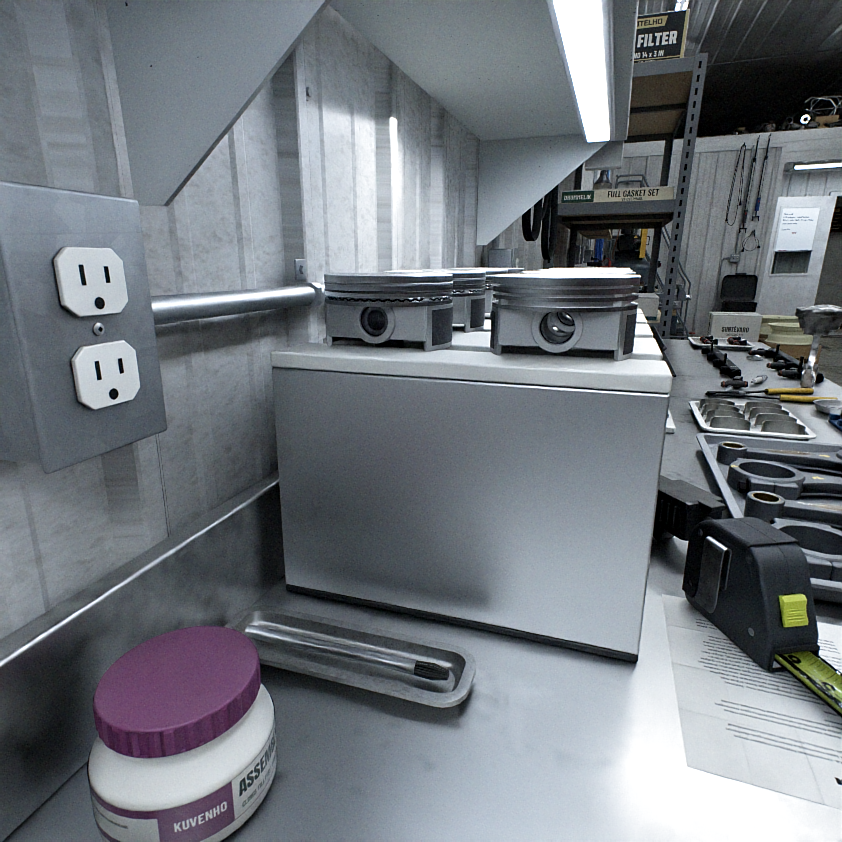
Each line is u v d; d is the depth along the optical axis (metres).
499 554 0.415
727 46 7.210
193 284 0.423
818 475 0.691
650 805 0.302
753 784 0.315
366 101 0.676
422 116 0.861
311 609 0.463
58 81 0.306
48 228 0.235
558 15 0.491
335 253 0.634
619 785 0.312
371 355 0.417
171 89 0.316
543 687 0.381
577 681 0.386
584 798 0.305
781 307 9.021
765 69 8.119
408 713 0.358
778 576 0.397
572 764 0.324
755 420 0.953
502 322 0.410
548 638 0.420
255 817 0.294
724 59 7.674
